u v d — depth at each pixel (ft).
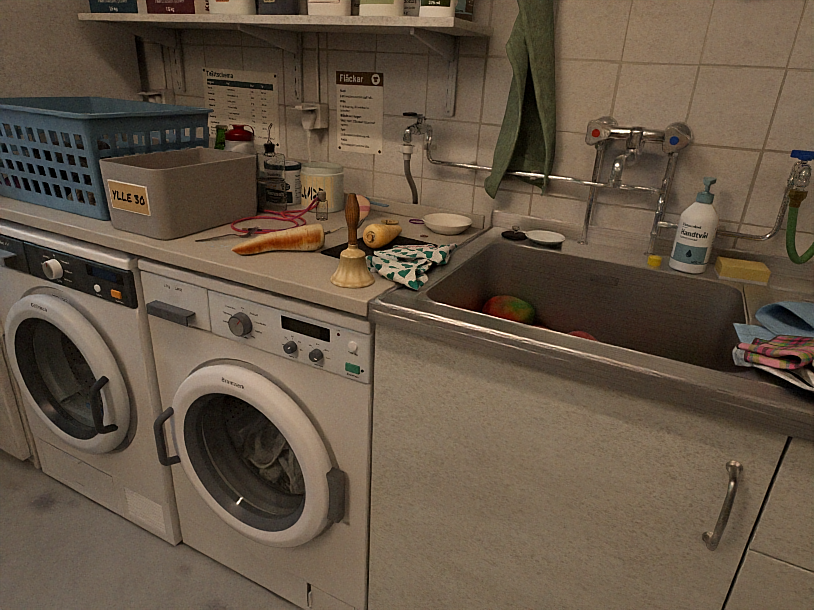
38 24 4.838
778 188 3.653
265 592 4.598
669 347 3.844
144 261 3.859
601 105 3.978
